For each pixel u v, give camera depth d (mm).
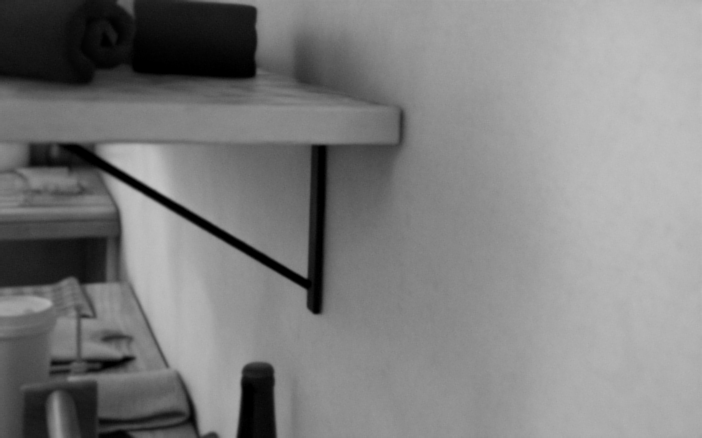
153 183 1598
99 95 556
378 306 649
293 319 840
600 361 409
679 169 359
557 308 440
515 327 476
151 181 1619
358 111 586
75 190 2053
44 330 1171
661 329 371
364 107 590
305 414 810
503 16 483
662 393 371
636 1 382
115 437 1201
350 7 692
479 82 508
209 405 1189
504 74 483
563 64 432
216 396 1149
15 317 1148
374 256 655
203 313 1216
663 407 370
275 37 881
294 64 825
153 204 1601
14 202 2048
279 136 568
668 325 367
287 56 845
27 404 849
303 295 811
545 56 446
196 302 1259
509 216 480
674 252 363
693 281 353
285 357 865
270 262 745
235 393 1055
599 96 407
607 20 400
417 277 588
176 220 1393
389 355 632
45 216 1975
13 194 2130
